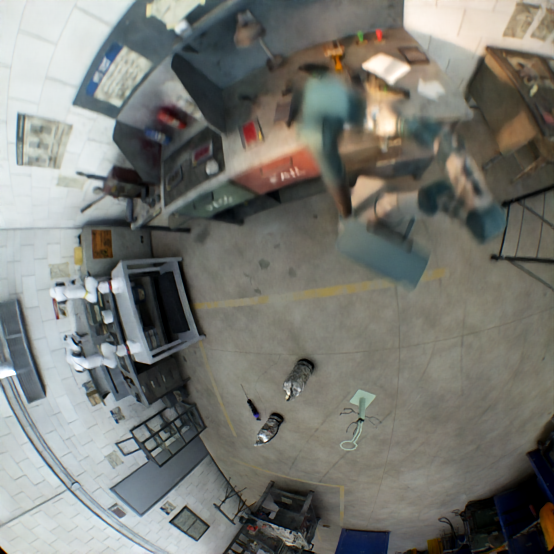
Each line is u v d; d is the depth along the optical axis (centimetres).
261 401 201.7
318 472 180.1
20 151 35.3
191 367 251.3
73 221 156.8
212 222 202.0
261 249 179.5
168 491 168.8
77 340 124.3
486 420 86.2
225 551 145.3
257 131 71.8
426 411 121.5
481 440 84.1
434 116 41.3
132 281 253.6
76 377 140.5
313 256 159.7
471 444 90.1
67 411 109.3
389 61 40.2
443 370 115.8
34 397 74.6
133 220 140.8
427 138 31.6
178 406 255.5
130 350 146.0
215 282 208.1
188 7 22.6
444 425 110.7
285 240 168.7
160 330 235.7
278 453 204.5
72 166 82.7
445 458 103.7
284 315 176.5
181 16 25.8
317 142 20.3
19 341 76.3
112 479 108.4
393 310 135.3
